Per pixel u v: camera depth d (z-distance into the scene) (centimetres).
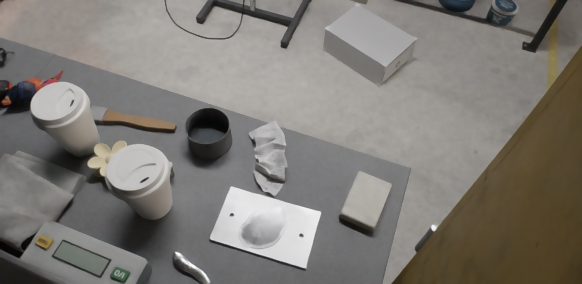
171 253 68.5
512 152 35.4
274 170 74.8
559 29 229.9
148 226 70.9
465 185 178.0
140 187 60.6
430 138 190.3
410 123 194.6
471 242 38.4
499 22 226.2
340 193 74.6
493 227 34.1
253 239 69.3
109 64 211.2
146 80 206.1
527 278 25.3
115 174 61.7
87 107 70.1
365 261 68.2
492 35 225.9
